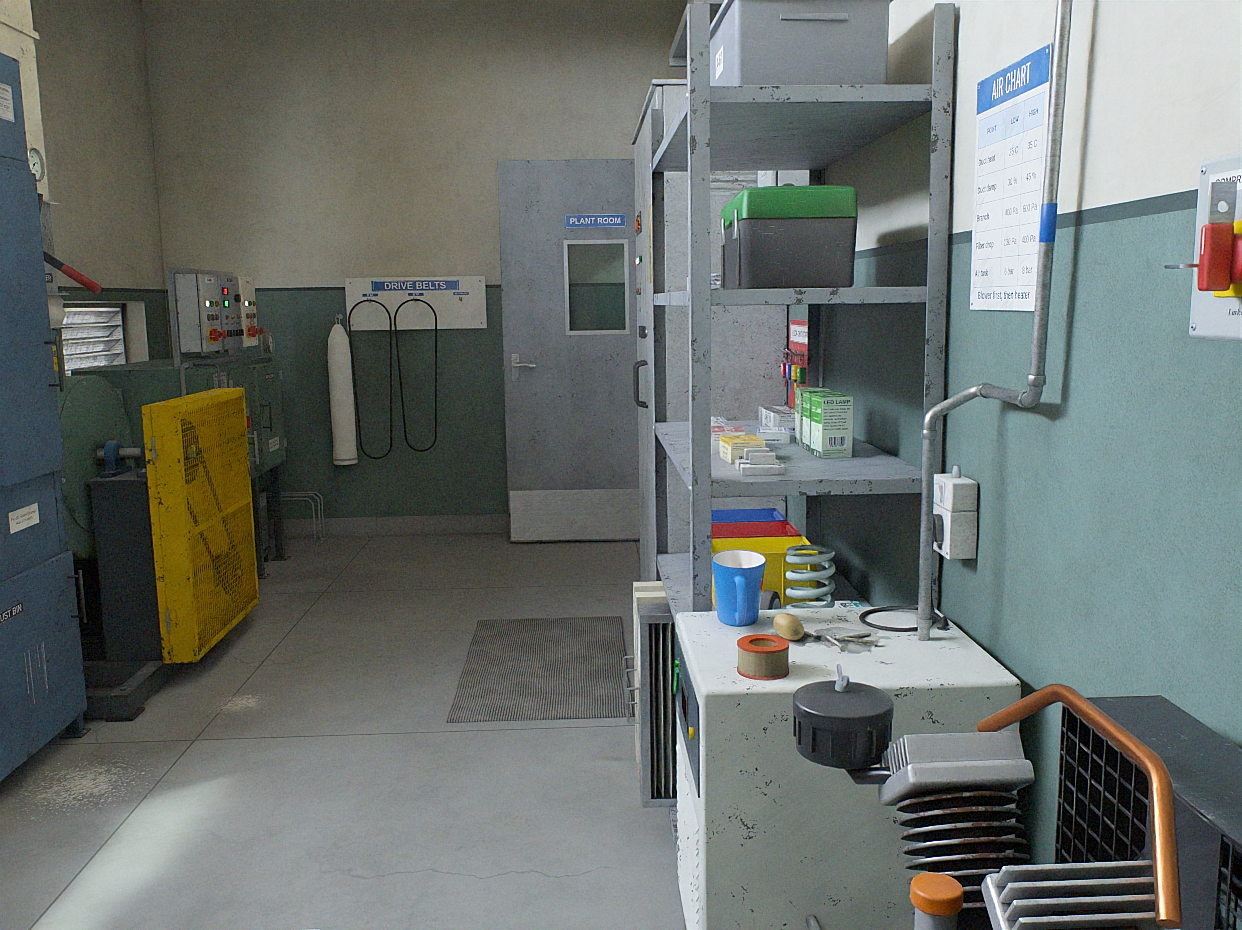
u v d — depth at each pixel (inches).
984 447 66.12
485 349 238.18
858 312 95.07
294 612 183.54
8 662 114.41
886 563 88.04
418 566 214.38
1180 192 44.09
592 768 120.34
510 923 90.54
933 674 59.15
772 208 72.23
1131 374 48.33
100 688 148.23
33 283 121.45
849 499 99.74
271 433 209.38
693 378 71.44
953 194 70.55
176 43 225.53
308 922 91.15
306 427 238.94
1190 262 43.49
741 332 126.42
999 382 63.53
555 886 96.16
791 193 72.14
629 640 165.52
